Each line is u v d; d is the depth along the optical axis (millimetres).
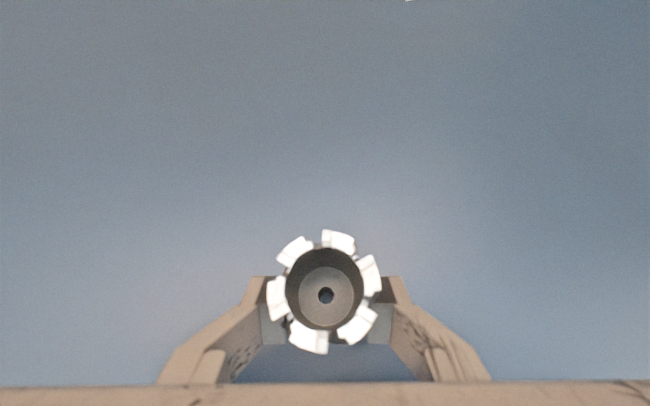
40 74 199
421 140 180
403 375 121
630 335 130
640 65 218
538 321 132
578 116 192
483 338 128
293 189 161
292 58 213
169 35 222
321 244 75
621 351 127
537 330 130
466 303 135
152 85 197
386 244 147
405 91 200
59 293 133
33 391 51
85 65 205
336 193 161
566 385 54
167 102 190
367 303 69
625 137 184
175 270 139
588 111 194
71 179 161
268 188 161
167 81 199
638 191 166
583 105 197
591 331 130
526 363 124
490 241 149
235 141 176
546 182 167
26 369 119
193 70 205
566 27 239
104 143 173
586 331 130
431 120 188
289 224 151
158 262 141
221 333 72
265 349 124
